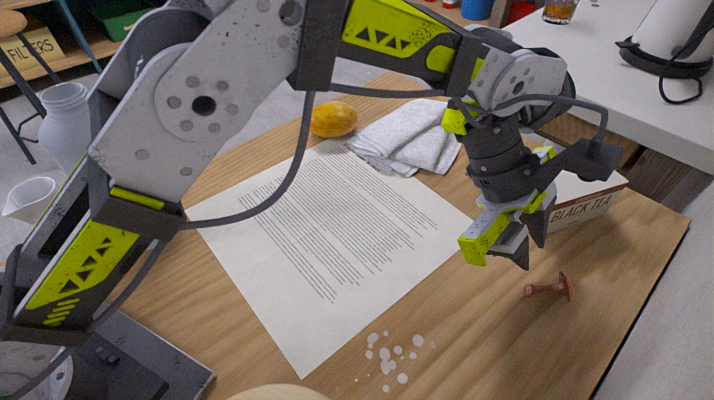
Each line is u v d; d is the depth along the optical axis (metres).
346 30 0.197
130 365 0.377
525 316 0.444
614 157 0.312
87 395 0.329
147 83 0.173
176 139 0.198
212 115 0.193
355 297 0.459
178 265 0.491
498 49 0.297
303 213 0.553
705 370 0.226
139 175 0.201
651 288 0.471
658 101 0.732
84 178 0.241
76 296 0.230
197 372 0.387
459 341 0.423
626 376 0.345
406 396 0.383
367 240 0.519
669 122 0.684
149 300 0.456
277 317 0.441
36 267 0.266
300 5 0.178
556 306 0.453
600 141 0.306
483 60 0.265
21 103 2.291
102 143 0.181
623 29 0.967
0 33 1.458
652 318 0.400
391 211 0.557
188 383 0.380
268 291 0.464
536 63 0.297
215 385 0.390
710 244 0.399
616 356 0.422
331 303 0.454
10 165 1.900
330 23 0.188
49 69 1.744
